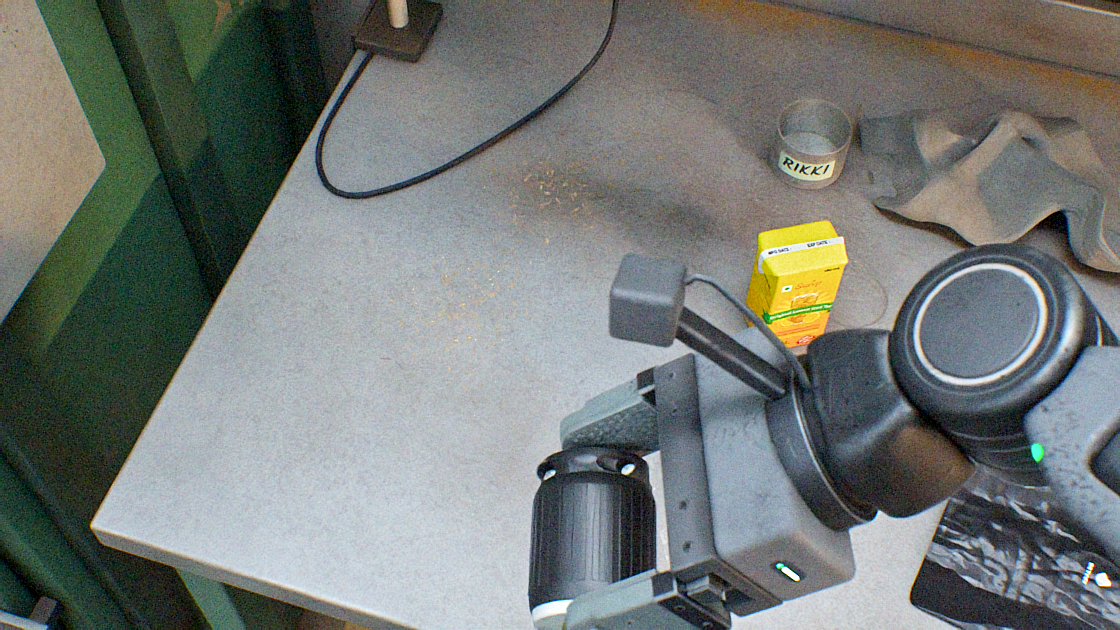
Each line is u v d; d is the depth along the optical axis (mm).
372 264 1053
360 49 1186
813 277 933
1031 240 1072
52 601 1204
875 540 922
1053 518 929
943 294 460
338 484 943
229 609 1074
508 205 1088
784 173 1096
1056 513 932
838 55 1189
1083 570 901
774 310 958
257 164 1334
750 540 473
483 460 954
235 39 1215
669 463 515
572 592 537
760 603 511
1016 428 439
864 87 1167
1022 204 1063
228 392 985
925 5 1176
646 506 566
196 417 972
